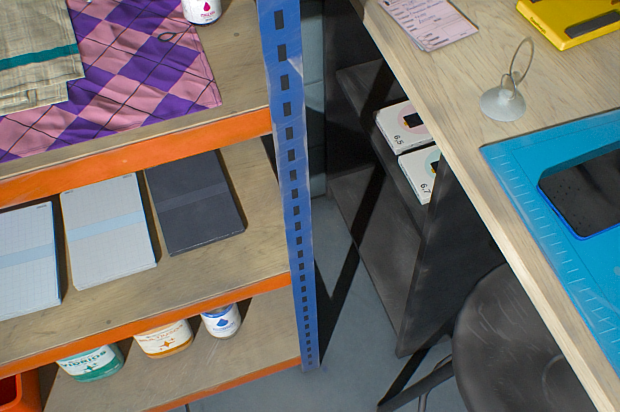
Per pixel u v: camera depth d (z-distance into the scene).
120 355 1.187
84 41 0.681
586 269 0.549
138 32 0.688
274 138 0.660
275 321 1.257
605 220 0.568
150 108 0.622
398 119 1.086
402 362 1.305
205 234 0.946
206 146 0.637
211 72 0.649
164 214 0.969
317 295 1.398
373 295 1.395
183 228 0.953
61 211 0.987
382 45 0.741
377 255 1.354
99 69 0.655
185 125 0.609
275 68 0.580
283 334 1.241
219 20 0.698
